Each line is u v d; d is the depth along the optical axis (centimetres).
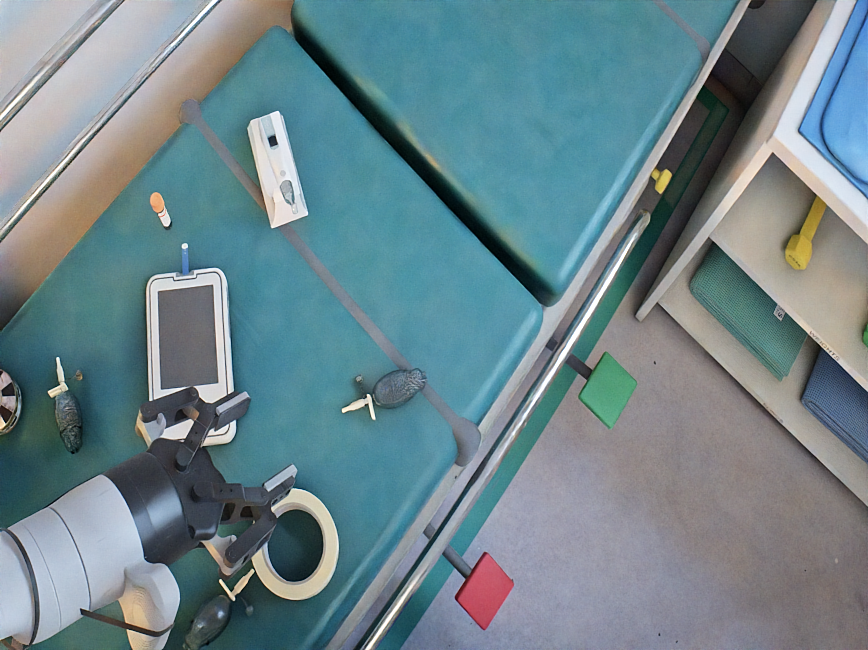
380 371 105.4
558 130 124.9
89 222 133.0
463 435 103.0
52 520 49.0
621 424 165.5
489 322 110.4
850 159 110.2
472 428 103.7
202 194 112.5
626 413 166.7
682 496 159.9
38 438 93.6
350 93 127.5
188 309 102.5
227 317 103.3
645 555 153.7
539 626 145.3
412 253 113.3
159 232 109.0
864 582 154.1
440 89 125.3
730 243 140.3
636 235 124.8
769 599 151.4
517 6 133.7
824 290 138.3
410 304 110.0
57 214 123.5
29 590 44.6
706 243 173.4
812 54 119.6
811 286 138.3
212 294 104.0
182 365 99.2
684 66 133.1
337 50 126.1
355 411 102.6
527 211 118.4
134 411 97.7
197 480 60.2
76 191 125.5
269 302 107.3
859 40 120.1
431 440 102.3
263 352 104.1
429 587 146.2
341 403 102.8
